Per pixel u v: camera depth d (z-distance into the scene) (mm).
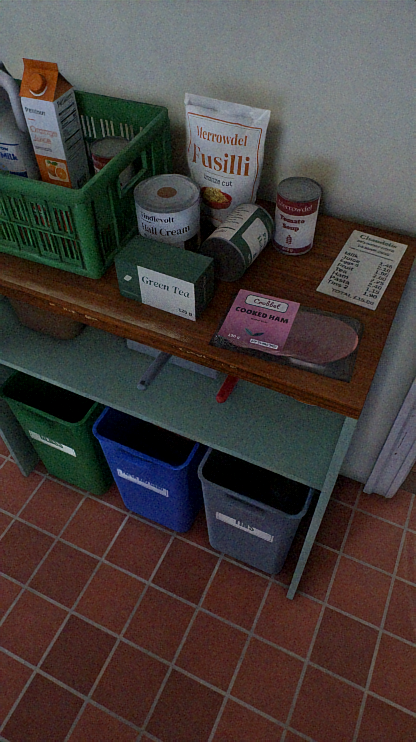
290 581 1469
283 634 1383
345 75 855
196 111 864
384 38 796
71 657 1353
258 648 1362
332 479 924
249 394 1111
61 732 1251
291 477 999
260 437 1043
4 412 1464
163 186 878
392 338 1197
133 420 1496
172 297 822
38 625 1402
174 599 1441
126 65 1007
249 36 876
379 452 1512
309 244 938
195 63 947
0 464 1713
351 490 1644
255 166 876
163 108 940
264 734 1245
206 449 1387
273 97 930
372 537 1547
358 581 1468
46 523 1584
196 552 1524
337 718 1264
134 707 1282
